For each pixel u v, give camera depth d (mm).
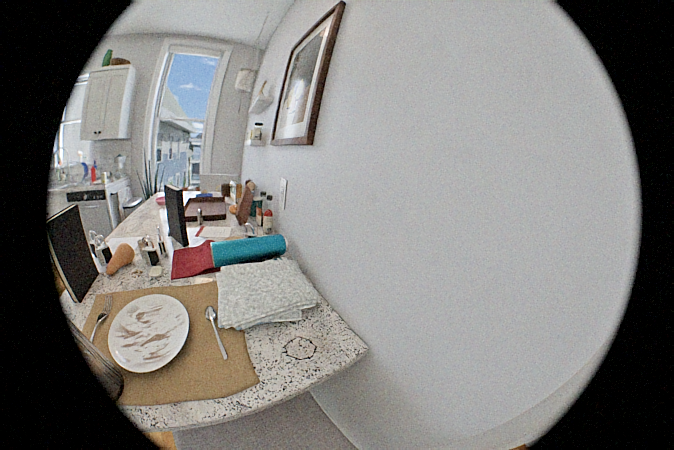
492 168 145
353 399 353
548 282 92
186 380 124
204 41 1051
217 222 686
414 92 210
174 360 143
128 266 250
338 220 369
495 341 128
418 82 202
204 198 880
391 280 264
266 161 864
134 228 401
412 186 231
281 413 248
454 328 175
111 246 257
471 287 165
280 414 244
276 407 260
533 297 104
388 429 237
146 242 308
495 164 142
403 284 245
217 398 126
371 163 289
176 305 236
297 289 374
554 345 67
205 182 1403
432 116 196
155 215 554
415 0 159
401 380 233
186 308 255
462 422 118
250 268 387
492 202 148
